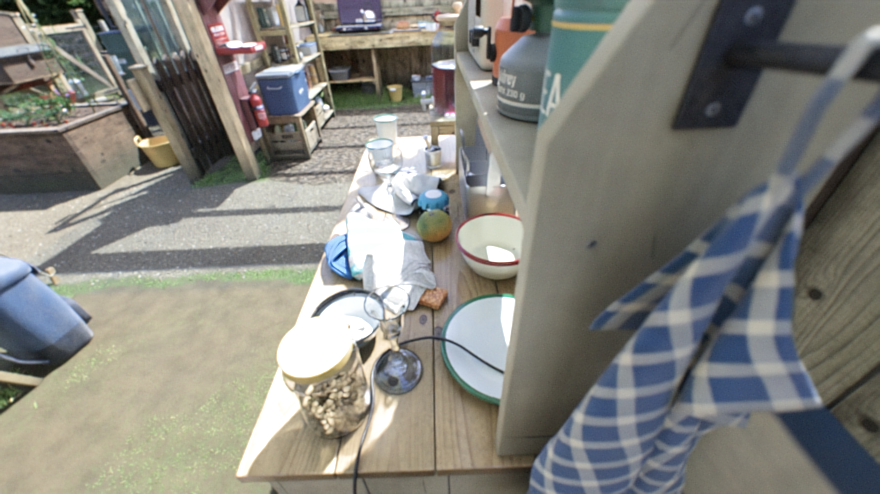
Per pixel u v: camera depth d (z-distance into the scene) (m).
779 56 0.129
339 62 5.189
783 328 0.151
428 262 0.697
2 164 2.862
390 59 5.175
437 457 0.415
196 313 1.769
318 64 4.642
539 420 0.359
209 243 2.277
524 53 0.361
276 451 0.428
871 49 0.100
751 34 0.148
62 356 1.534
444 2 4.760
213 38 2.499
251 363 1.511
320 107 3.983
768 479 0.254
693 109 0.166
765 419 0.255
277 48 3.450
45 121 2.939
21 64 4.293
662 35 0.150
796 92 0.165
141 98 2.559
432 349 0.540
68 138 2.759
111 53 4.071
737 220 0.140
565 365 0.300
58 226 2.542
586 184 0.193
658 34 0.150
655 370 0.185
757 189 0.136
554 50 0.246
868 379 0.333
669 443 0.244
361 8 4.509
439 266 0.701
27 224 2.586
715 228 0.160
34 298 1.421
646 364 0.184
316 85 4.127
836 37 0.151
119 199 2.846
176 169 3.320
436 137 1.084
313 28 3.903
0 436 1.299
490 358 0.517
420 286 0.625
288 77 2.956
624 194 0.198
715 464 0.304
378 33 4.389
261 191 2.860
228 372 1.480
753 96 0.166
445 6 4.753
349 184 2.893
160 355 1.567
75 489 1.145
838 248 0.345
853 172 0.329
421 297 0.611
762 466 0.259
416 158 1.158
